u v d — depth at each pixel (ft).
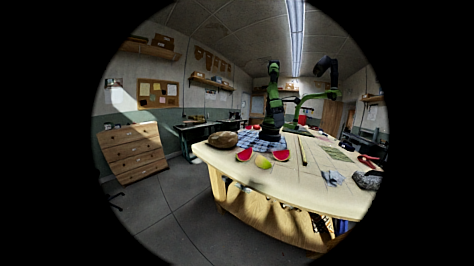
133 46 1.259
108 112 1.508
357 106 3.912
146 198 1.889
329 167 0.819
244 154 1.058
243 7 1.777
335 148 1.413
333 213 0.332
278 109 1.030
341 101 6.528
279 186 0.657
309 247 0.613
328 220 0.988
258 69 9.485
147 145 2.780
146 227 0.975
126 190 1.676
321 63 0.546
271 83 1.125
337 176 0.564
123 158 1.828
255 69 9.582
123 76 1.683
